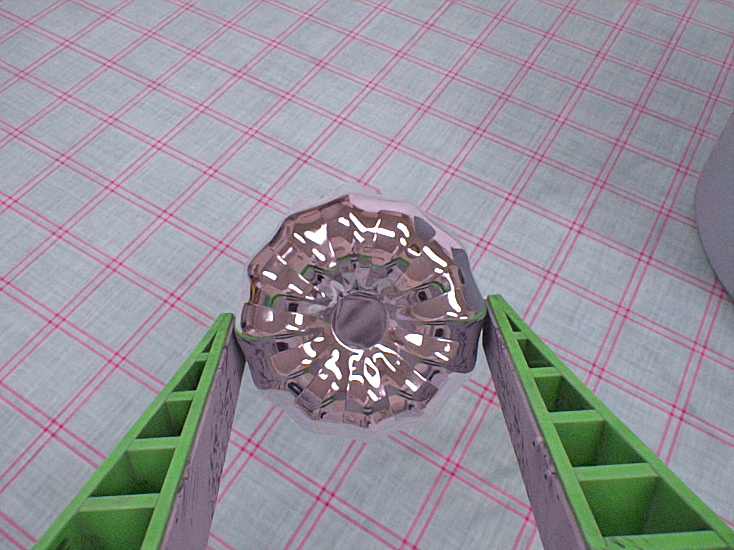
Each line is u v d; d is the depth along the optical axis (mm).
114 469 128
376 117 415
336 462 285
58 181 375
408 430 295
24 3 474
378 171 388
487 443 292
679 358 321
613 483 116
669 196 384
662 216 374
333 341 167
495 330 164
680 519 111
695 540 102
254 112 414
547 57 457
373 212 162
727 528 103
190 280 338
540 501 128
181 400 146
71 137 396
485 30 473
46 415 293
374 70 442
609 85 441
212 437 145
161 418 145
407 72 442
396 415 165
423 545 266
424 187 381
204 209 366
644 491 117
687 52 466
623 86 441
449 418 299
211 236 355
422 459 287
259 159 390
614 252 358
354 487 279
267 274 160
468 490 280
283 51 451
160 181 377
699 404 307
